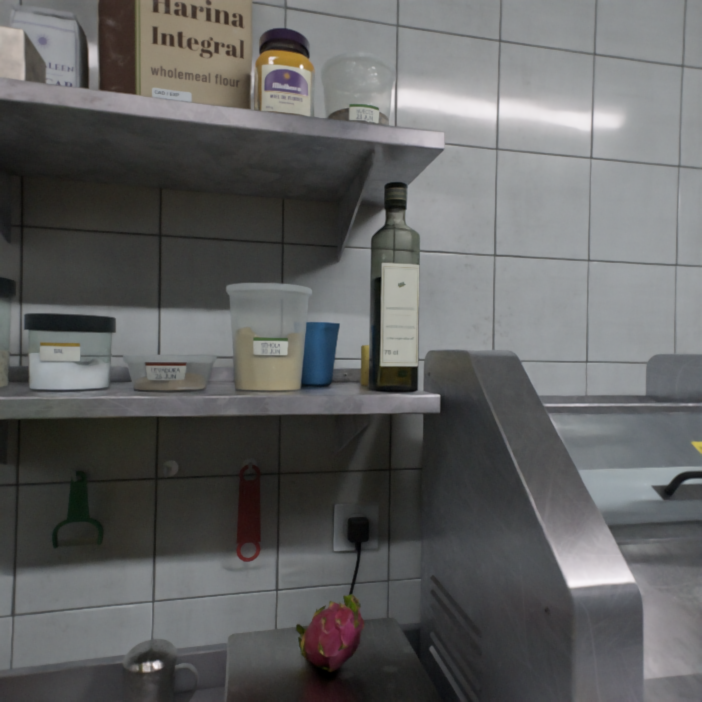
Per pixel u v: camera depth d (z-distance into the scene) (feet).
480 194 3.175
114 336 2.732
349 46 2.997
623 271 3.391
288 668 2.402
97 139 2.139
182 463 2.806
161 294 2.780
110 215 2.726
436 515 2.598
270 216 2.903
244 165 2.393
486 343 3.187
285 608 2.928
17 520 2.645
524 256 3.242
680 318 3.484
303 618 2.950
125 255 2.742
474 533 2.179
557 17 3.279
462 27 3.144
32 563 2.655
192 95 2.316
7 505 2.631
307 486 2.952
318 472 2.972
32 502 2.653
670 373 2.939
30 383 2.091
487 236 3.186
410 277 2.277
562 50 3.295
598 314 3.353
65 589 2.688
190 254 2.812
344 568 3.000
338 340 2.988
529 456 1.899
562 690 1.592
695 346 3.509
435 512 2.612
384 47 3.041
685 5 3.483
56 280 2.672
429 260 3.106
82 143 2.185
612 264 3.373
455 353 2.394
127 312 2.745
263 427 2.898
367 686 2.284
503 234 3.208
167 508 2.791
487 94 3.181
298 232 2.936
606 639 1.561
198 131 2.034
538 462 1.886
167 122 1.962
